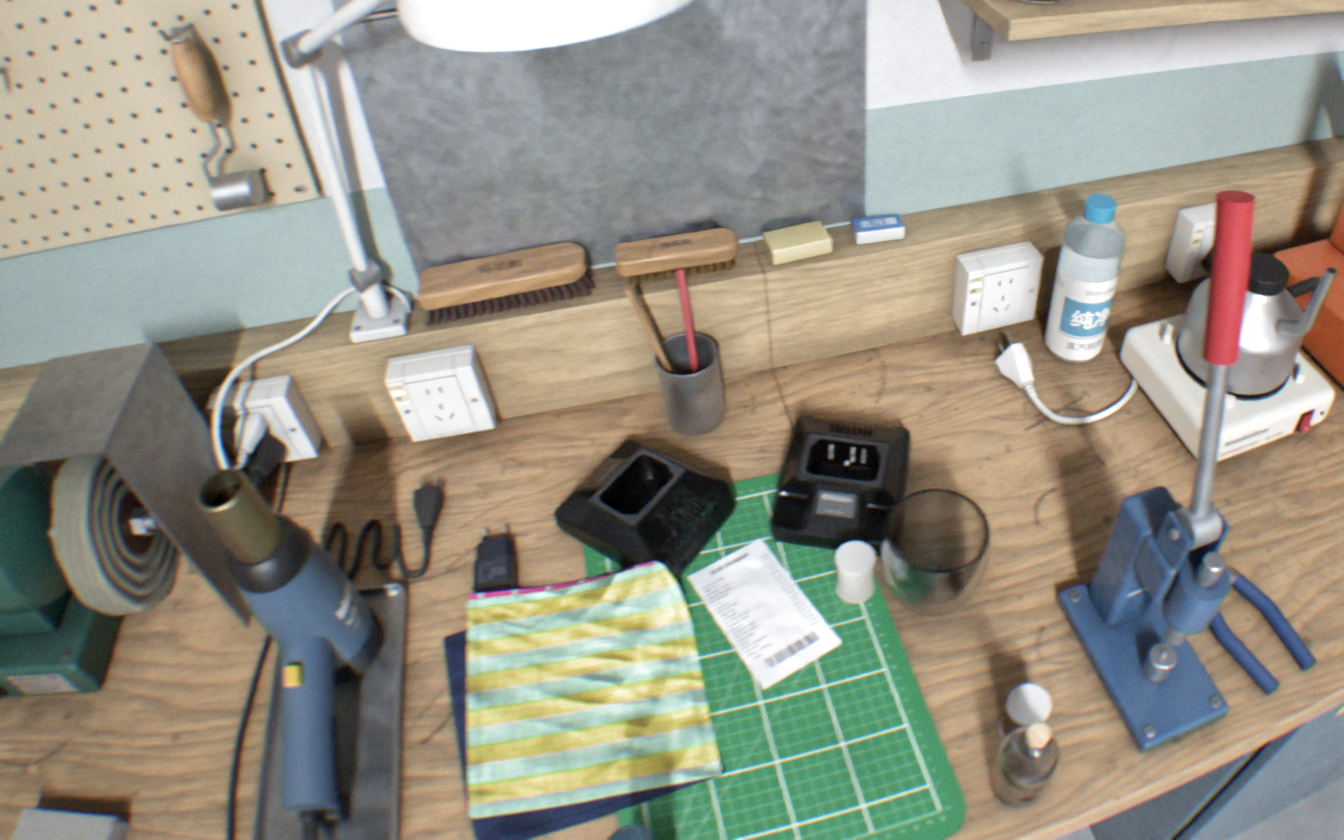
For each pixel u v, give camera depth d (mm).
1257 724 550
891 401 857
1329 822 1119
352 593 572
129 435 503
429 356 749
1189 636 620
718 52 747
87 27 539
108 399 509
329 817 464
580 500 718
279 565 499
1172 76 920
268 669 571
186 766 489
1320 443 784
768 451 801
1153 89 921
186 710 528
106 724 502
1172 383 797
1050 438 810
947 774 535
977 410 844
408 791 505
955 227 888
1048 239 913
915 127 856
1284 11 699
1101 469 774
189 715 525
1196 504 503
